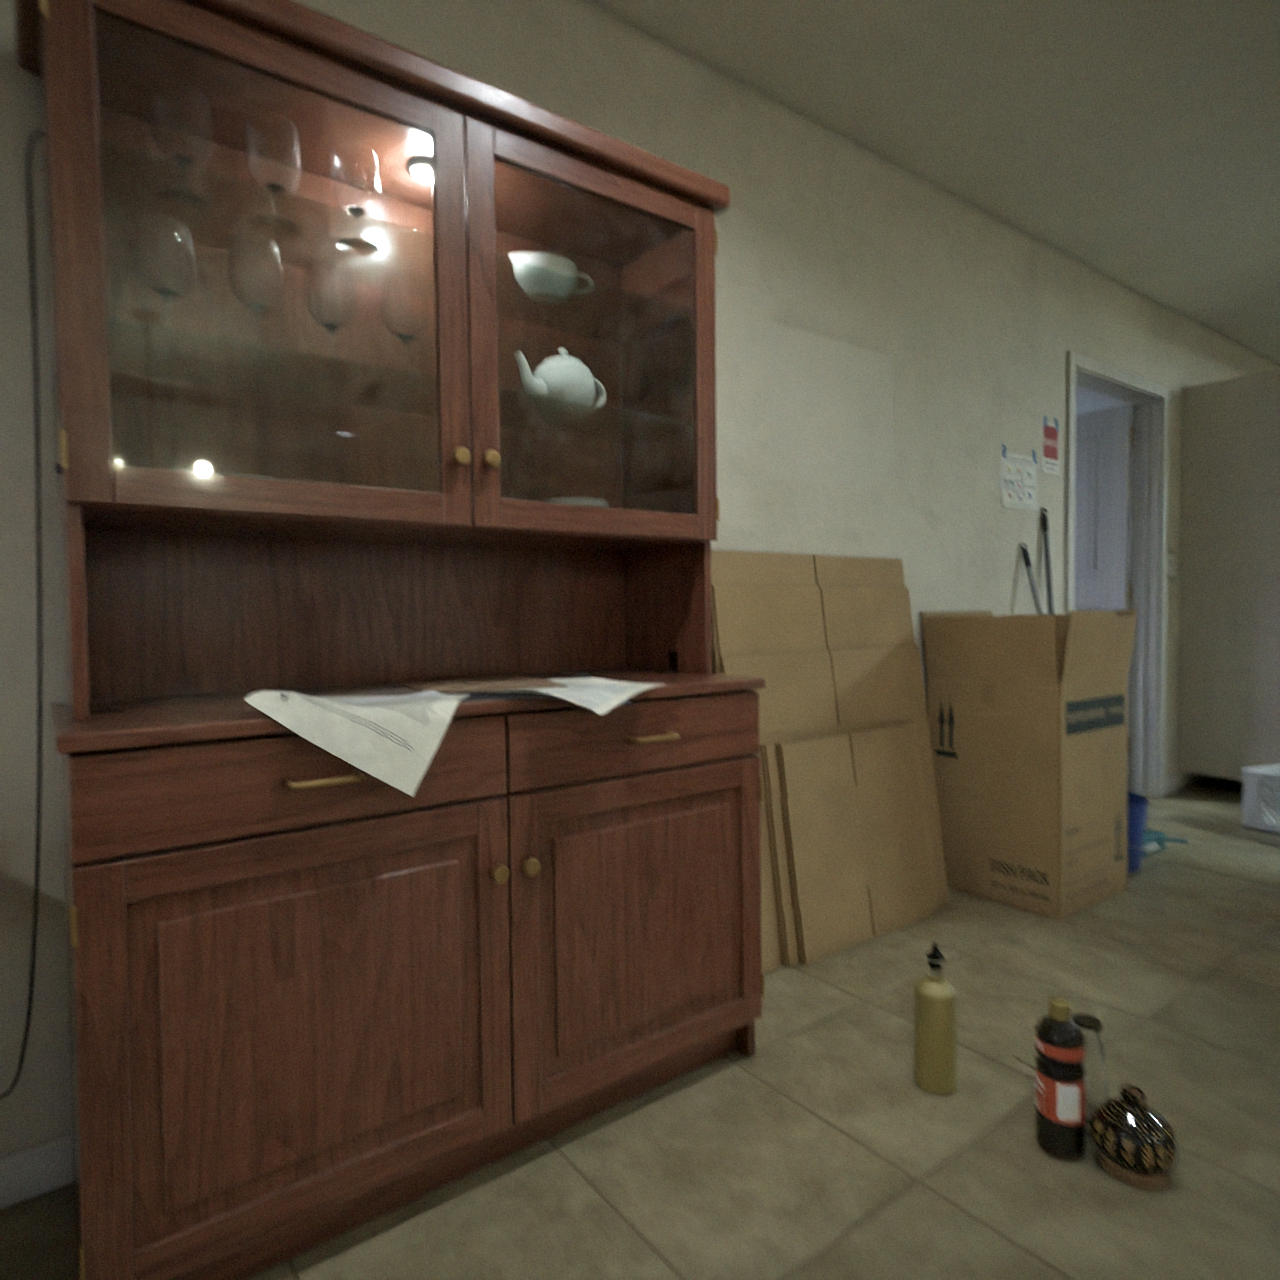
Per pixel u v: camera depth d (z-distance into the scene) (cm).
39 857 138.1
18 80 134.7
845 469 262.9
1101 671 265.1
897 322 277.7
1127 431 416.4
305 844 117.8
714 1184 138.3
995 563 318.7
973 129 255.6
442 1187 138.5
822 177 253.2
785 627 240.7
